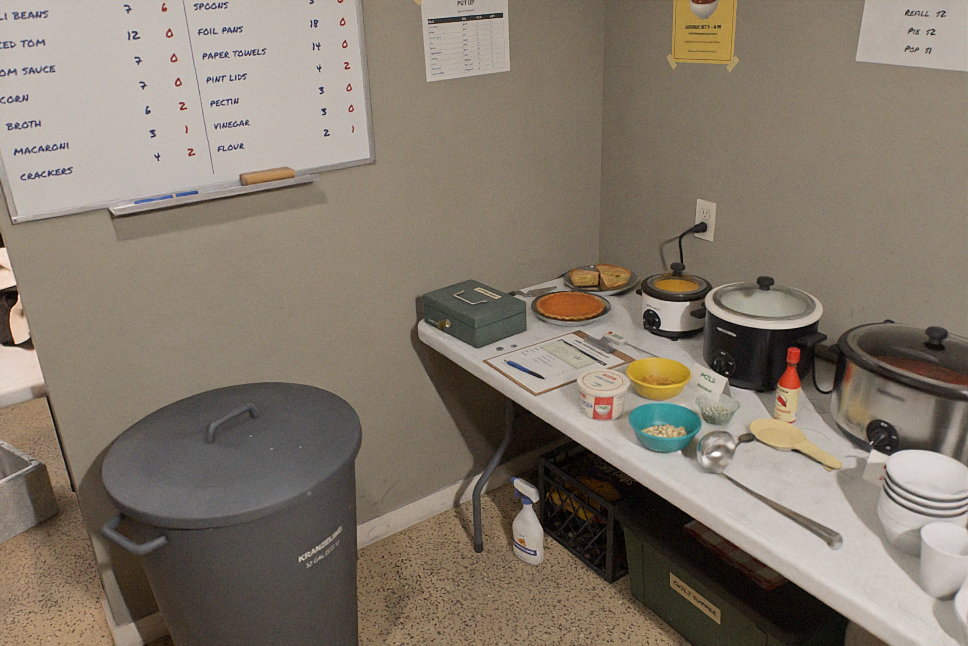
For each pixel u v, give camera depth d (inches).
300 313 84.77
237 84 73.32
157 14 67.73
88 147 67.88
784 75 78.06
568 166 99.87
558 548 98.21
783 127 79.63
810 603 73.05
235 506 62.53
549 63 93.22
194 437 70.27
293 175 76.69
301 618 70.50
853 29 71.27
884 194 72.82
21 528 104.13
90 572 96.79
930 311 72.09
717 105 85.53
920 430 59.12
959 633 46.62
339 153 81.25
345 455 68.87
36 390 79.88
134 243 72.81
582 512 93.88
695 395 73.31
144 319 75.50
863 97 72.11
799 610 72.30
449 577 94.09
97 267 71.63
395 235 88.51
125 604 83.68
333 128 80.03
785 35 76.88
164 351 77.58
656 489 62.34
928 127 68.11
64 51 64.69
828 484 60.25
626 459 64.56
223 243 77.58
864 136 72.97
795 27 75.81
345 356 89.72
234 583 65.96
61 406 73.62
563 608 88.97
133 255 73.09
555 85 94.73
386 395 94.74
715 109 85.88
